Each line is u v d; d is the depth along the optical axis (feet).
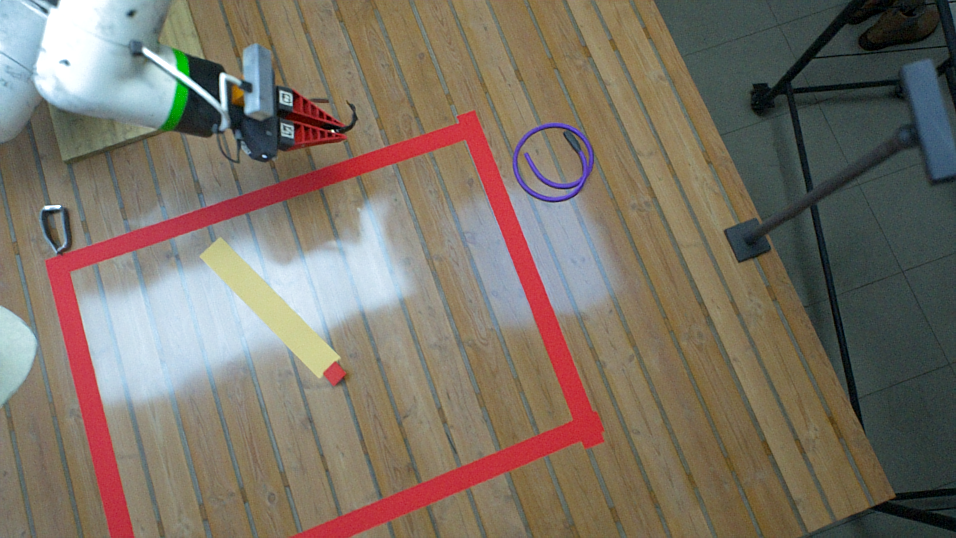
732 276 3.516
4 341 3.315
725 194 3.619
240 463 3.298
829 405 3.365
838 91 6.819
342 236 3.563
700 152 3.674
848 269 6.396
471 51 3.812
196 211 3.593
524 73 3.781
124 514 3.242
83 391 3.376
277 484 3.276
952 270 6.394
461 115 3.721
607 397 3.374
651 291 3.498
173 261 3.531
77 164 3.654
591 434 3.331
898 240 6.461
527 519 3.241
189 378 3.392
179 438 3.325
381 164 3.655
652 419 3.349
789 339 3.441
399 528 3.231
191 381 3.389
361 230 3.571
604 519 3.241
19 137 3.689
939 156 2.027
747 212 3.596
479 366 3.408
